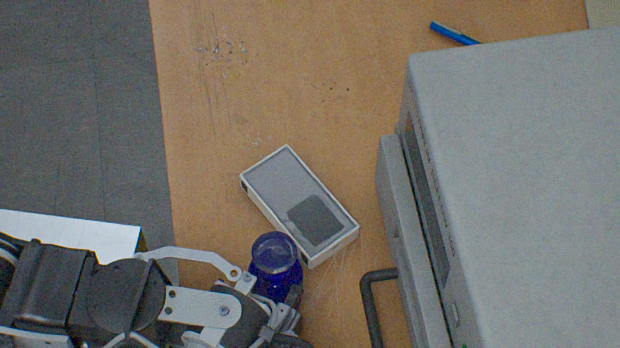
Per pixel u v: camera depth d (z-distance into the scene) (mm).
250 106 1211
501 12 1283
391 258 1109
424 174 949
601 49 959
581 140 908
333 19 1278
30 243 864
